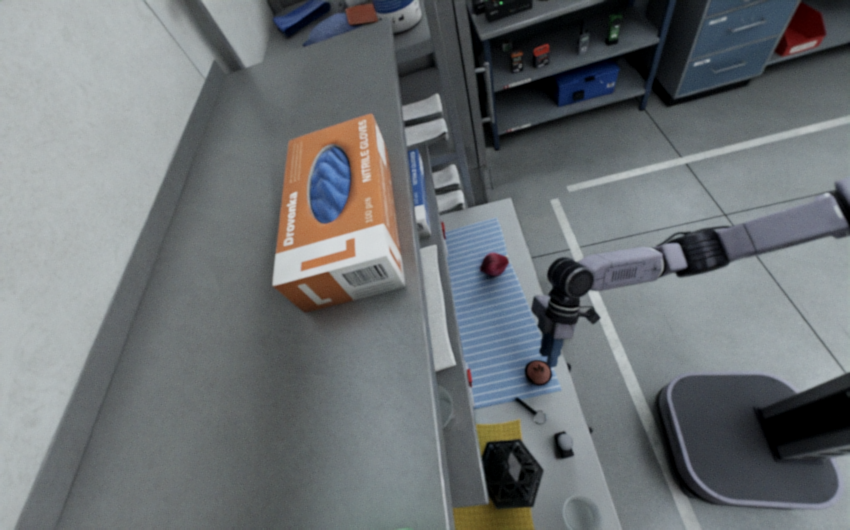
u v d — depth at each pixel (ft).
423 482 0.994
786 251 6.063
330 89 2.246
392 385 1.159
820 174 6.603
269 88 2.467
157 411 1.338
